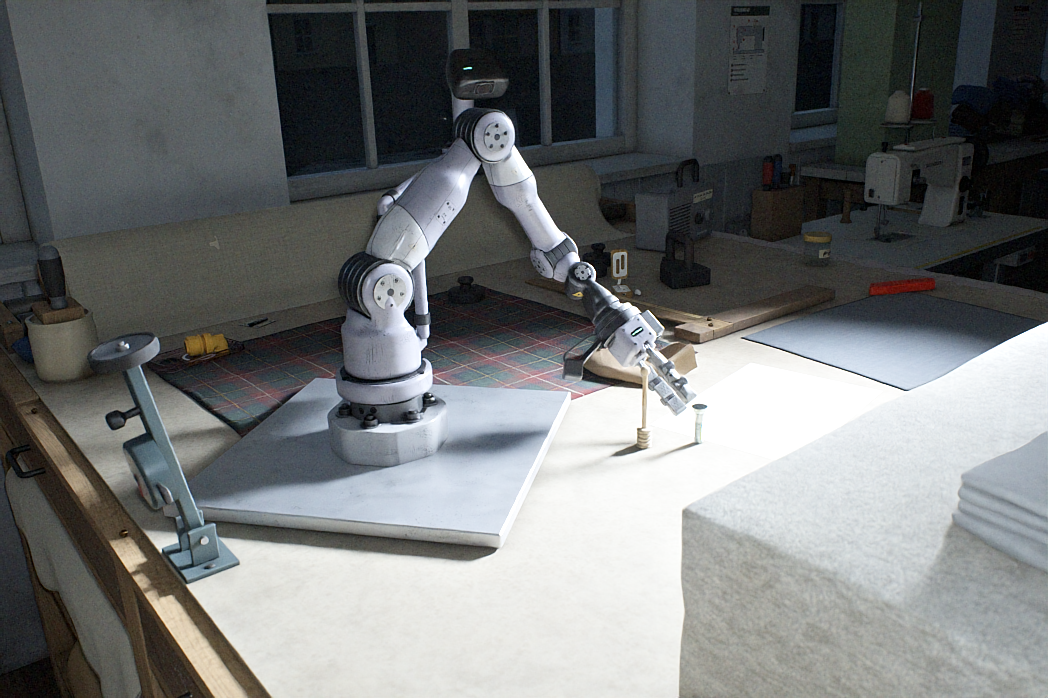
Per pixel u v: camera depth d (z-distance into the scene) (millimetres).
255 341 1637
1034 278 5057
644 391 1151
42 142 1931
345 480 1073
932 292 1794
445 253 2174
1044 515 570
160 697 1074
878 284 1791
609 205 2511
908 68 3405
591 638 812
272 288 1918
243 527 1017
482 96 1352
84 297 1717
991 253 2551
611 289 1865
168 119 2077
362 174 2711
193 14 2057
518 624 834
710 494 687
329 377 1451
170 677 967
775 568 612
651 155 3276
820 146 3591
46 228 2038
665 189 2215
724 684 681
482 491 1036
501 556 943
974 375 897
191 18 2056
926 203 2856
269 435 1202
